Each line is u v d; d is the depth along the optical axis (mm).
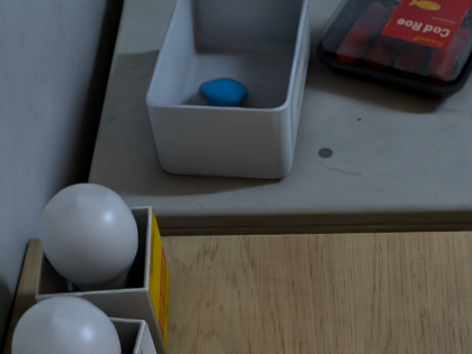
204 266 586
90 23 796
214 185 656
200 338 551
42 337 417
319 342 543
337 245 587
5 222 573
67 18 721
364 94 703
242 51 742
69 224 462
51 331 417
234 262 586
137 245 497
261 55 737
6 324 574
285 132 612
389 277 568
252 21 721
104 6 850
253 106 700
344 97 703
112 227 467
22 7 608
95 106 813
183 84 712
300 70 651
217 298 569
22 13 608
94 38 810
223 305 565
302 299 563
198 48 746
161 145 637
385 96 699
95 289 504
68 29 724
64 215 464
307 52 698
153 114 612
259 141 617
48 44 668
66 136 716
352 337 543
